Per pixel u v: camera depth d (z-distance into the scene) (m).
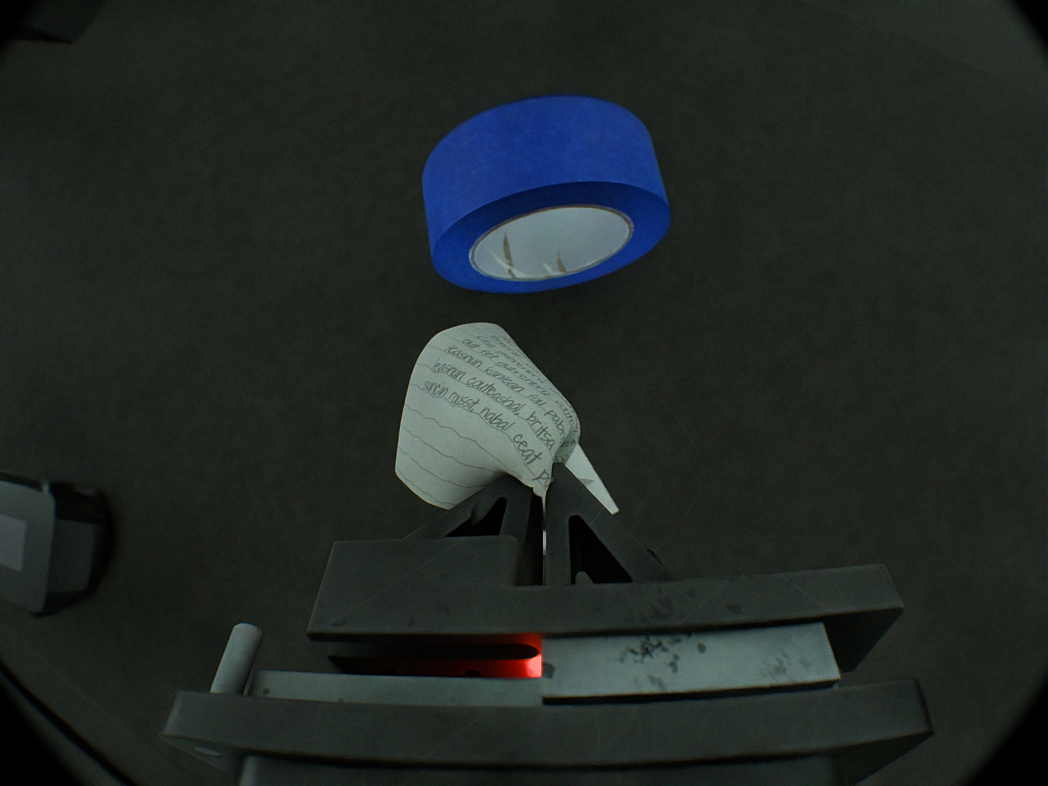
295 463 0.312
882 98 0.325
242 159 0.360
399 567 0.084
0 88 0.416
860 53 0.333
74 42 0.412
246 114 0.369
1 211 0.380
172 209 0.358
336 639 0.078
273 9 0.389
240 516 0.308
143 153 0.372
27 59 0.419
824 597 0.071
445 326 0.320
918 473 0.277
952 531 0.269
